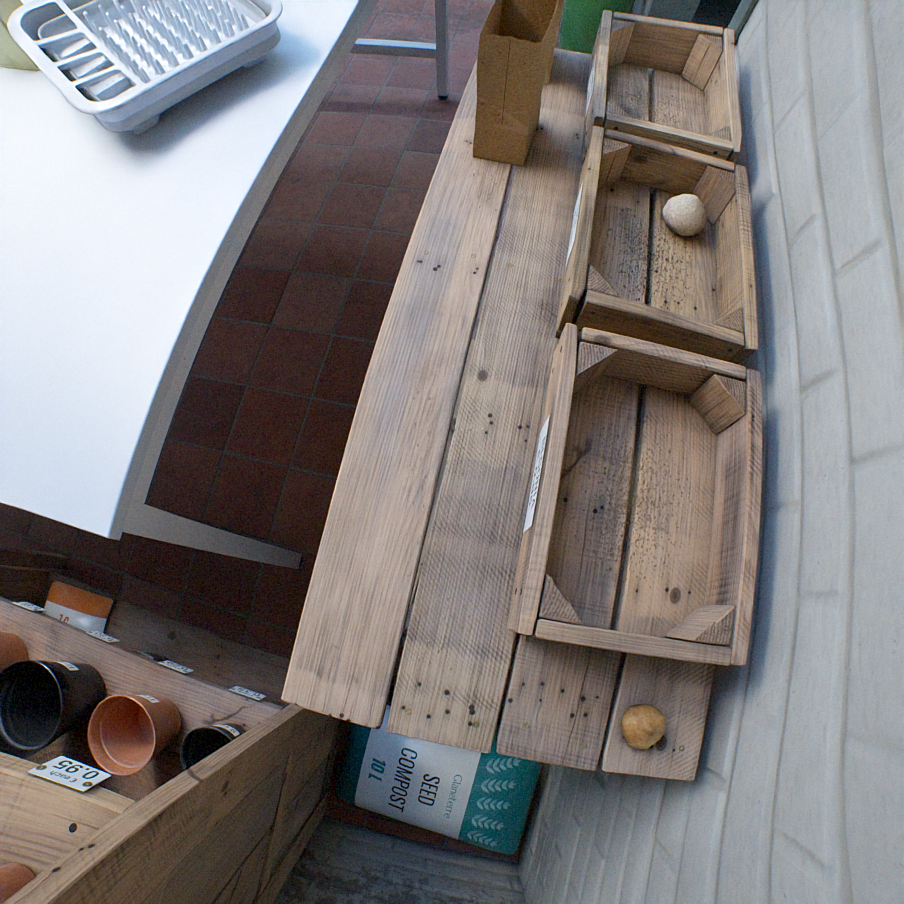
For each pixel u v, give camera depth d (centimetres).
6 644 63.0
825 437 37.4
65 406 50.1
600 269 54.5
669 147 52.0
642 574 45.1
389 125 163.0
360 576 46.9
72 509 46.6
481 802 89.2
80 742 62.8
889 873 23.7
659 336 47.5
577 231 49.0
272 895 65.4
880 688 26.3
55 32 62.4
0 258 56.8
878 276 33.0
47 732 58.2
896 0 37.1
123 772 53.5
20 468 48.0
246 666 100.8
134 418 49.5
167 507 124.0
